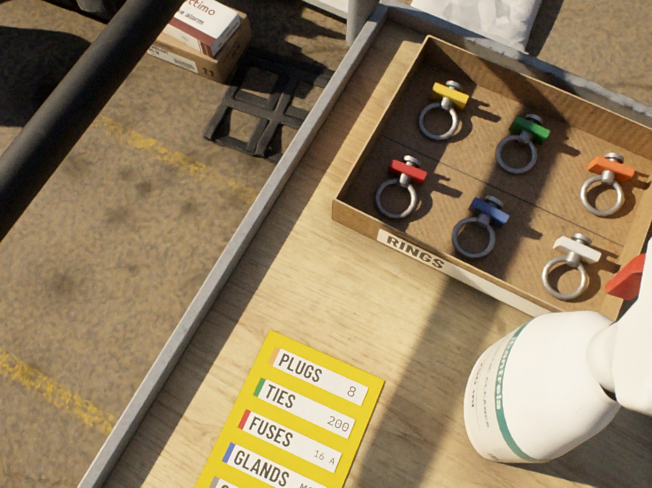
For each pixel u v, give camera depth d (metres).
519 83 0.555
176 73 1.545
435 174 0.550
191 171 1.445
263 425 0.473
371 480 0.461
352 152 0.562
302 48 1.575
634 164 0.555
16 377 1.270
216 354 0.495
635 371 0.244
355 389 0.484
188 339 0.492
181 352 0.490
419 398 0.483
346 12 1.533
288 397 0.481
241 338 0.500
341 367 0.491
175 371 0.490
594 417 0.303
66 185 1.431
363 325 0.504
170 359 0.476
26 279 1.347
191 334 0.493
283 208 0.542
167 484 0.459
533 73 0.584
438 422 0.477
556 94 0.544
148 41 0.386
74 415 1.243
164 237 1.385
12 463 1.210
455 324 0.505
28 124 0.350
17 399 1.254
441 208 0.538
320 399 0.481
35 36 1.585
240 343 0.498
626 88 1.538
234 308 0.509
